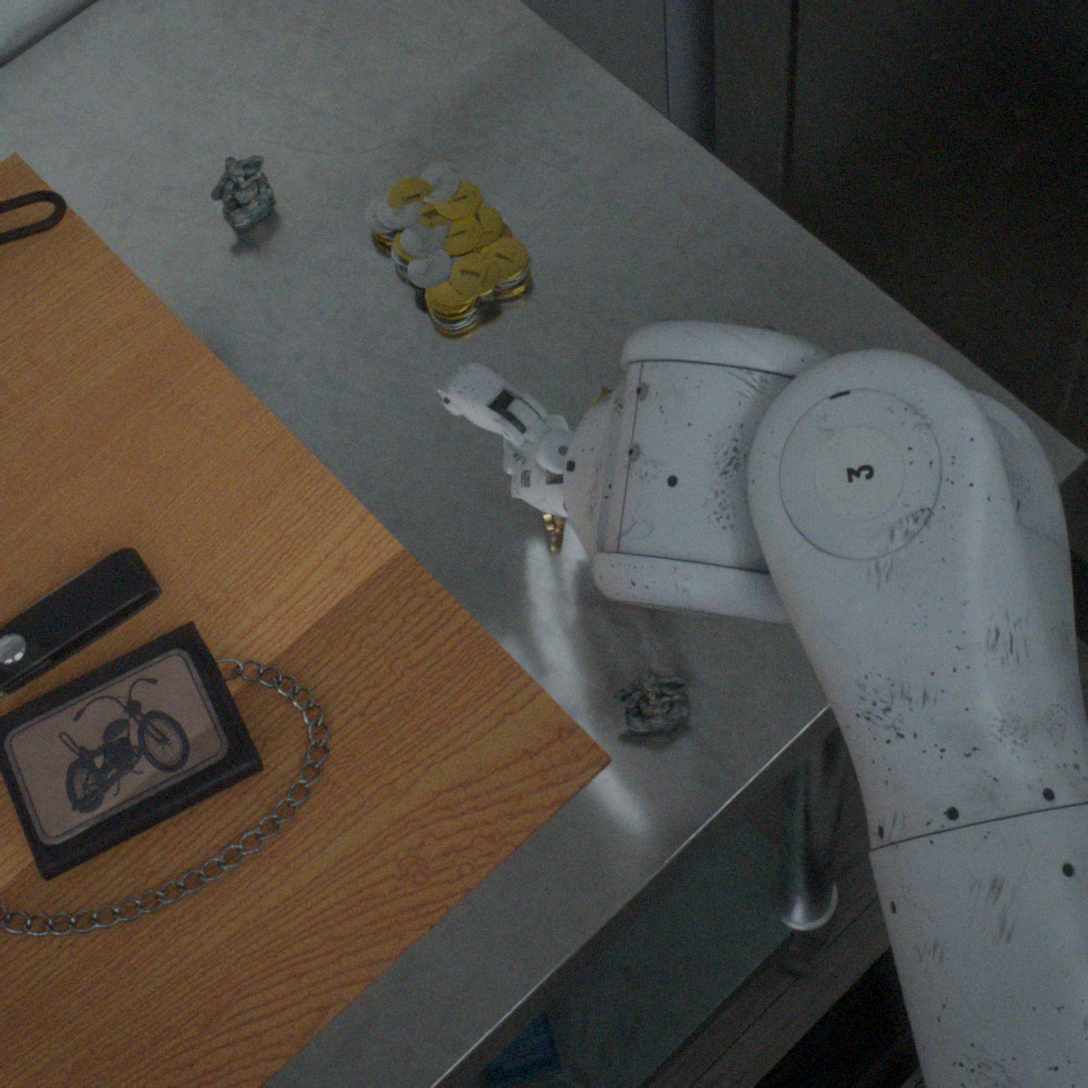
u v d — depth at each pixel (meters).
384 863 0.953
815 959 1.671
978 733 0.652
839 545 0.675
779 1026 1.708
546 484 0.865
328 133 1.190
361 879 0.949
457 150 1.176
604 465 0.778
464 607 1.022
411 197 1.141
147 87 1.219
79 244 1.158
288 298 1.130
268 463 1.072
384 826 0.962
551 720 0.984
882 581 0.667
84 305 1.135
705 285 1.113
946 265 1.694
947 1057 0.637
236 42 1.233
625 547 0.728
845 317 1.095
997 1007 0.628
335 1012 0.918
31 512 1.067
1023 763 0.650
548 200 1.152
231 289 1.136
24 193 1.180
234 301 1.132
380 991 0.924
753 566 0.714
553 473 0.867
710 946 1.583
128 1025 0.922
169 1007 0.925
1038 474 0.734
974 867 0.641
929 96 1.559
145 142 1.197
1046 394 1.696
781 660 0.994
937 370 0.680
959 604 0.656
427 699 0.994
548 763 0.972
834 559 0.675
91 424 1.093
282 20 1.239
